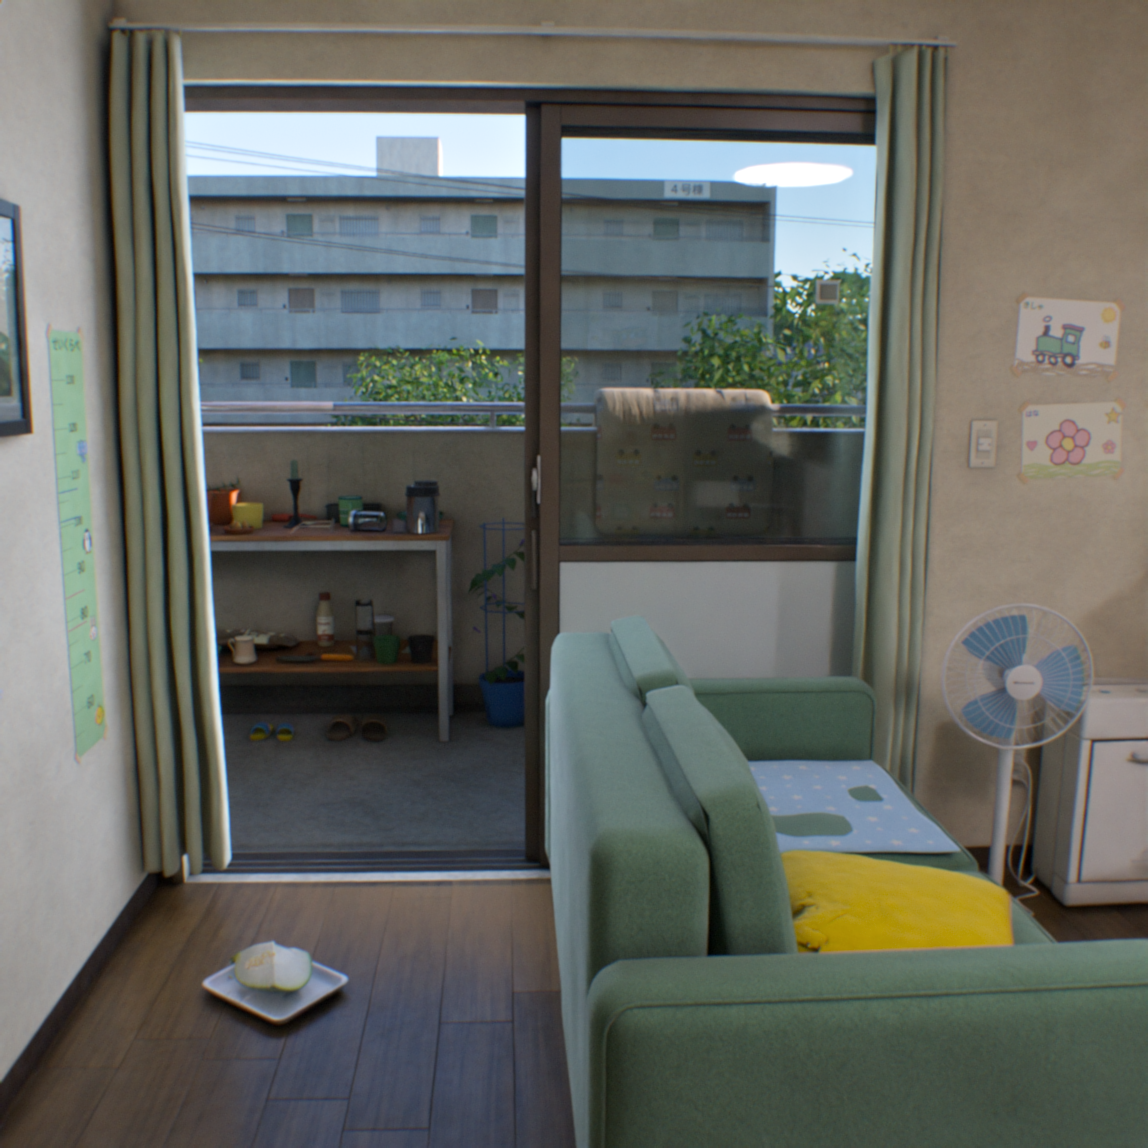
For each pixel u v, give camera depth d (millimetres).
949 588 2872
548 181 2711
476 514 4377
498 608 4444
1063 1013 1306
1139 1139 1339
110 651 2552
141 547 2633
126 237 2513
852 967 1339
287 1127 1929
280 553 4359
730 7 2605
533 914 2739
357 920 2698
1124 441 2833
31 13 2079
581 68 2610
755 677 2677
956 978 1320
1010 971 1330
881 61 2603
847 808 2274
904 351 2645
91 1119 1934
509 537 4399
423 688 4469
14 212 1973
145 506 2604
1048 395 2802
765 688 2608
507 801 3481
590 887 1408
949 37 2581
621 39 2604
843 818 2220
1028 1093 1317
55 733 2226
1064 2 2643
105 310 2516
